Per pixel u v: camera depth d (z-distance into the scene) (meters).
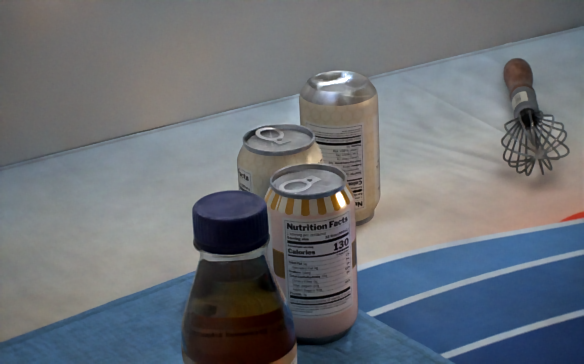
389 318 1.177
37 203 1.397
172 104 1.549
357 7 1.618
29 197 1.410
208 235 0.884
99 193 1.411
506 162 1.434
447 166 1.431
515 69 1.573
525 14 1.733
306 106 1.287
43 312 1.209
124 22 1.492
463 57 1.698
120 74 1.509
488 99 1.580
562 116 1.530
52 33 1.458
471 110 1.555
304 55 1.606
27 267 1.281
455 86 1.618
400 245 1.288
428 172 1.421
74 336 1.170
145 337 1.164
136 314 1.197
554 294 1.198
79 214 1.372
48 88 1.475
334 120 1.277
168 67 1.532
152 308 1.206
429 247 1.282
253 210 0.888
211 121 1.559
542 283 1.216
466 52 1.710
